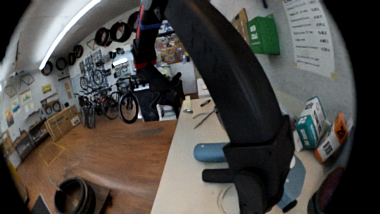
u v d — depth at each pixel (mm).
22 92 1224
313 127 117
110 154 1611
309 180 73
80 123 3331
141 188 1011
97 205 661
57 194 485
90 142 2020
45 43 1488
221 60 82
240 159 88
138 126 2401
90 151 1711
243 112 80
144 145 1752
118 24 2827
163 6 117
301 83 232
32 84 1823
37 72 2037
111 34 2979
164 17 130
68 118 2821
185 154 271
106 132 2366
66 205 490
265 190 60
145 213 724
